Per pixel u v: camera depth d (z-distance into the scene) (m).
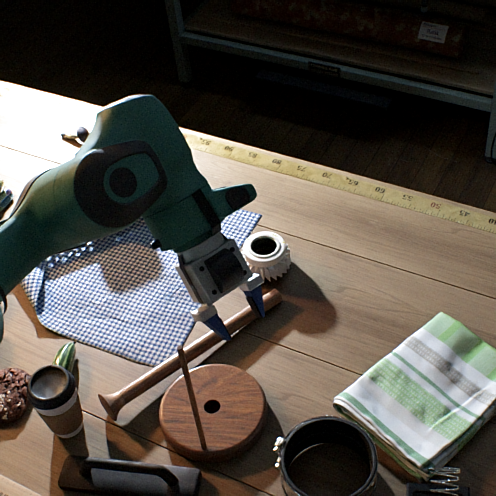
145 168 0.896
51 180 0.912
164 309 1.294
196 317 0.988
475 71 2.660
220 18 3.034
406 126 2.915
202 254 0.966
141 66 3.342
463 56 2.741
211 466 1.099
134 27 3.557
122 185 0.876
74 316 1.303
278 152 2.886
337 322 1.244
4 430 1.169
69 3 3.764
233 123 3.023
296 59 2.855
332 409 1.141
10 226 0.928
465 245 1.324
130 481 1.076
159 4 3.671
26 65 3.439
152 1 3.696
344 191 1.438
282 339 1.232
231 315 1.273
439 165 2.759
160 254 1.377
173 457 1.114
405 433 1.084
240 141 2.948
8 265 0.909
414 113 2.961
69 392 1.083
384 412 1.113
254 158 1.521
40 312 1.312
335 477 1.070
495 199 2.624
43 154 1.594
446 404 1.111
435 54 2.763
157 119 0.933
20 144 1.623
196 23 3.046
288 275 1.318
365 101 2.767
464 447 1.080
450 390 1.129
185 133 1.592
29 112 1.695
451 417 1.093
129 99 0.925
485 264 1.292
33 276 1.340
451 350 1.167
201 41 3.006
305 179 1.468
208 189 0.965
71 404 1.096
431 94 2.675
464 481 1.047
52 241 0.951
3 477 1.111
